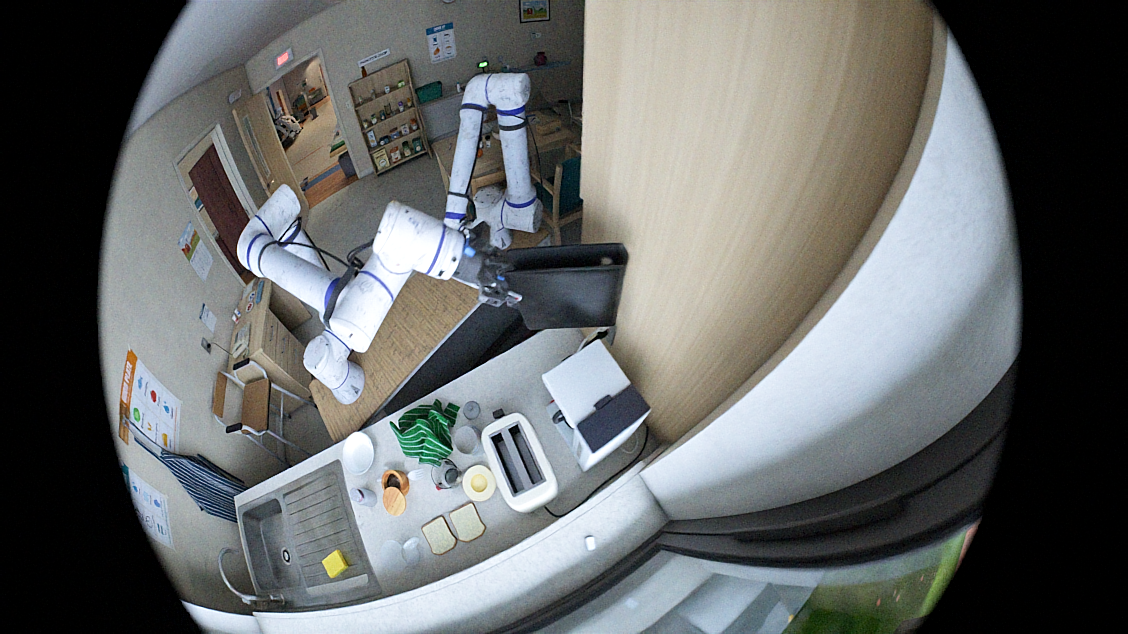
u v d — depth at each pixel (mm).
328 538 680
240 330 1286
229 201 1983
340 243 2916
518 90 924
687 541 450
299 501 733
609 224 721
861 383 151
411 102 3525
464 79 3756
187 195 744
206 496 459
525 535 786
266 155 2109
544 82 4497
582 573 606
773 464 279
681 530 529
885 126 126
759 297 403
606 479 890
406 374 1202
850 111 161
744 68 258
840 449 179
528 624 472
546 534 671
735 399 380
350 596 559
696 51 304
